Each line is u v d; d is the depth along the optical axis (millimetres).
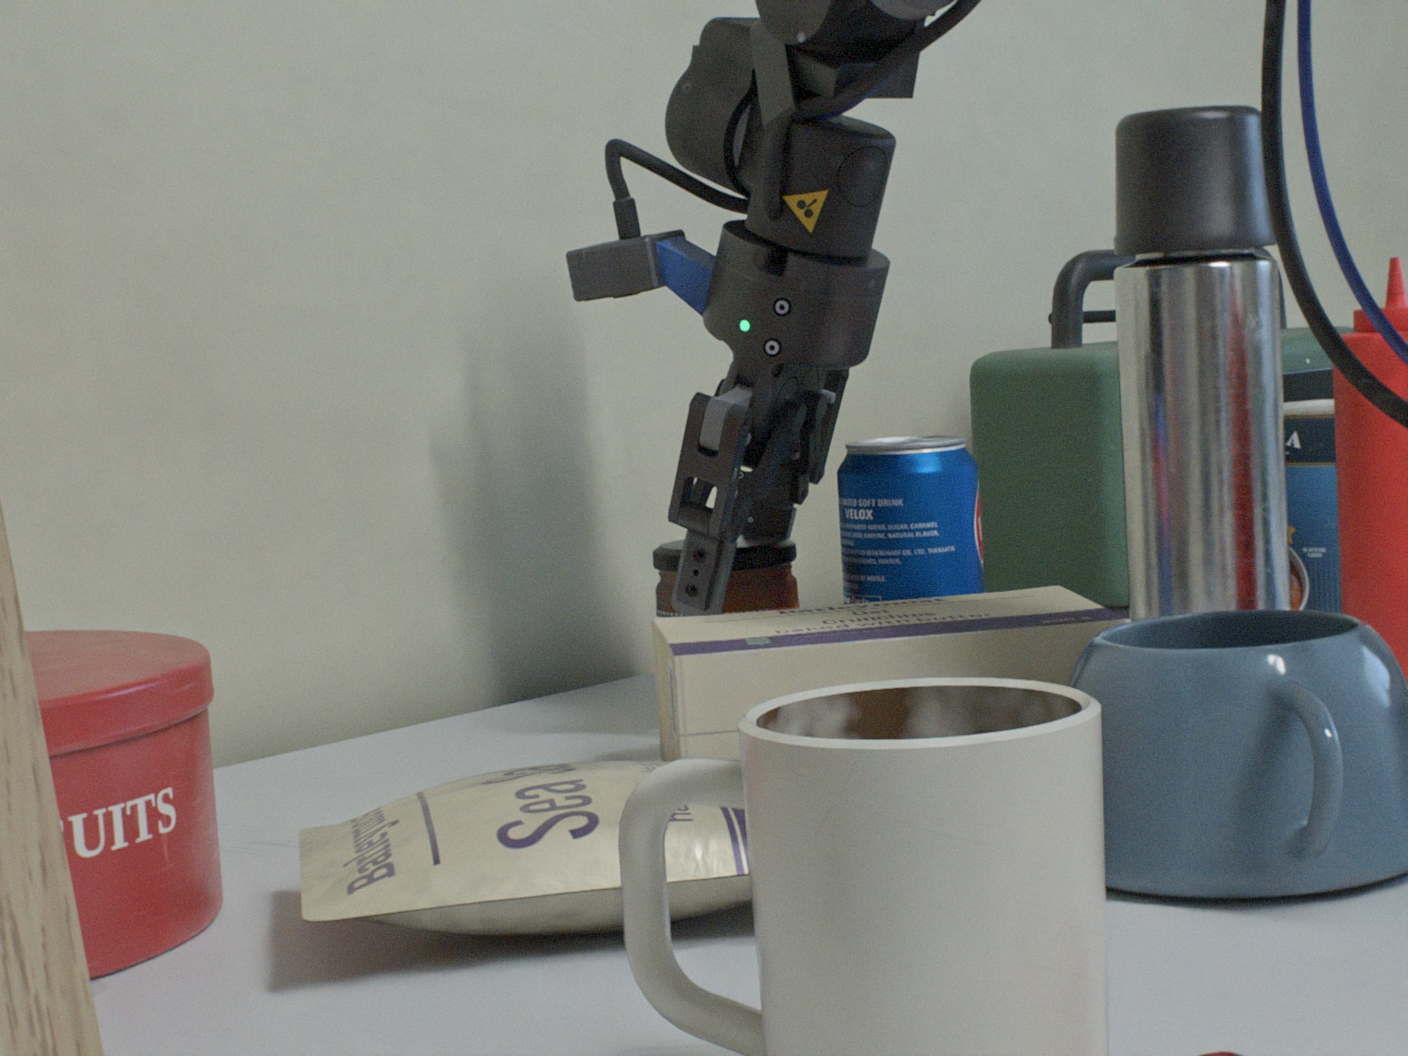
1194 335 1106
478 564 1180
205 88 1060
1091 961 517
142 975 723
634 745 1045
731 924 740
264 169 1084
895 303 1407
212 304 1065
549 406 1212
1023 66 1492
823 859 504
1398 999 625
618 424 1247
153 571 1046
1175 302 1108
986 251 1469
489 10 1178
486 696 1186
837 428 1372
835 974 506
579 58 1222
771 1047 529
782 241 1020
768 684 899
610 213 1240
